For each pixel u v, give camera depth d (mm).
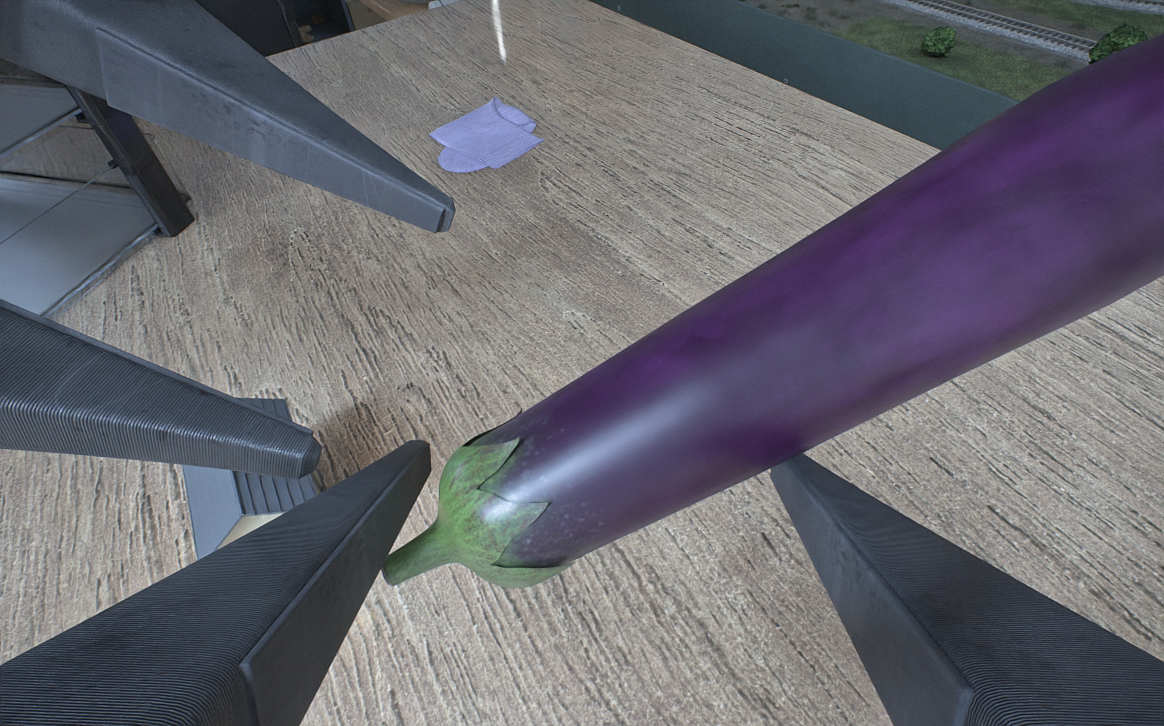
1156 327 389
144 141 504
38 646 72
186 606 79
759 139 580
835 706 262
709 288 446
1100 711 62
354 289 477
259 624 76
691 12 915
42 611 319
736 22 851
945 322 120
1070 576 291
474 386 400
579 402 123
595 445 118
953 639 73
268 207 567
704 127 603
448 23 852
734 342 121
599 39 772
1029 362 378
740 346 120
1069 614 78
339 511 107
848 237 127
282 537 97
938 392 368
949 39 666
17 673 67
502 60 751
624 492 118
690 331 125
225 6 1723
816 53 765
